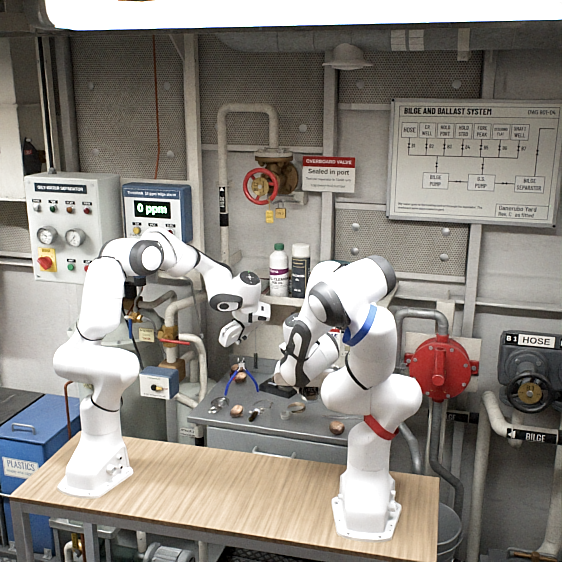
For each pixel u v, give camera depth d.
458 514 2.529
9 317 3.229
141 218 2.308
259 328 2.563
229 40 2.036
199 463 2.059
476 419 2.580
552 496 2.392
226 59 2.567
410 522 1.783
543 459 2.677
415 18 1.263
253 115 2.597
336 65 1.977
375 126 2.509
